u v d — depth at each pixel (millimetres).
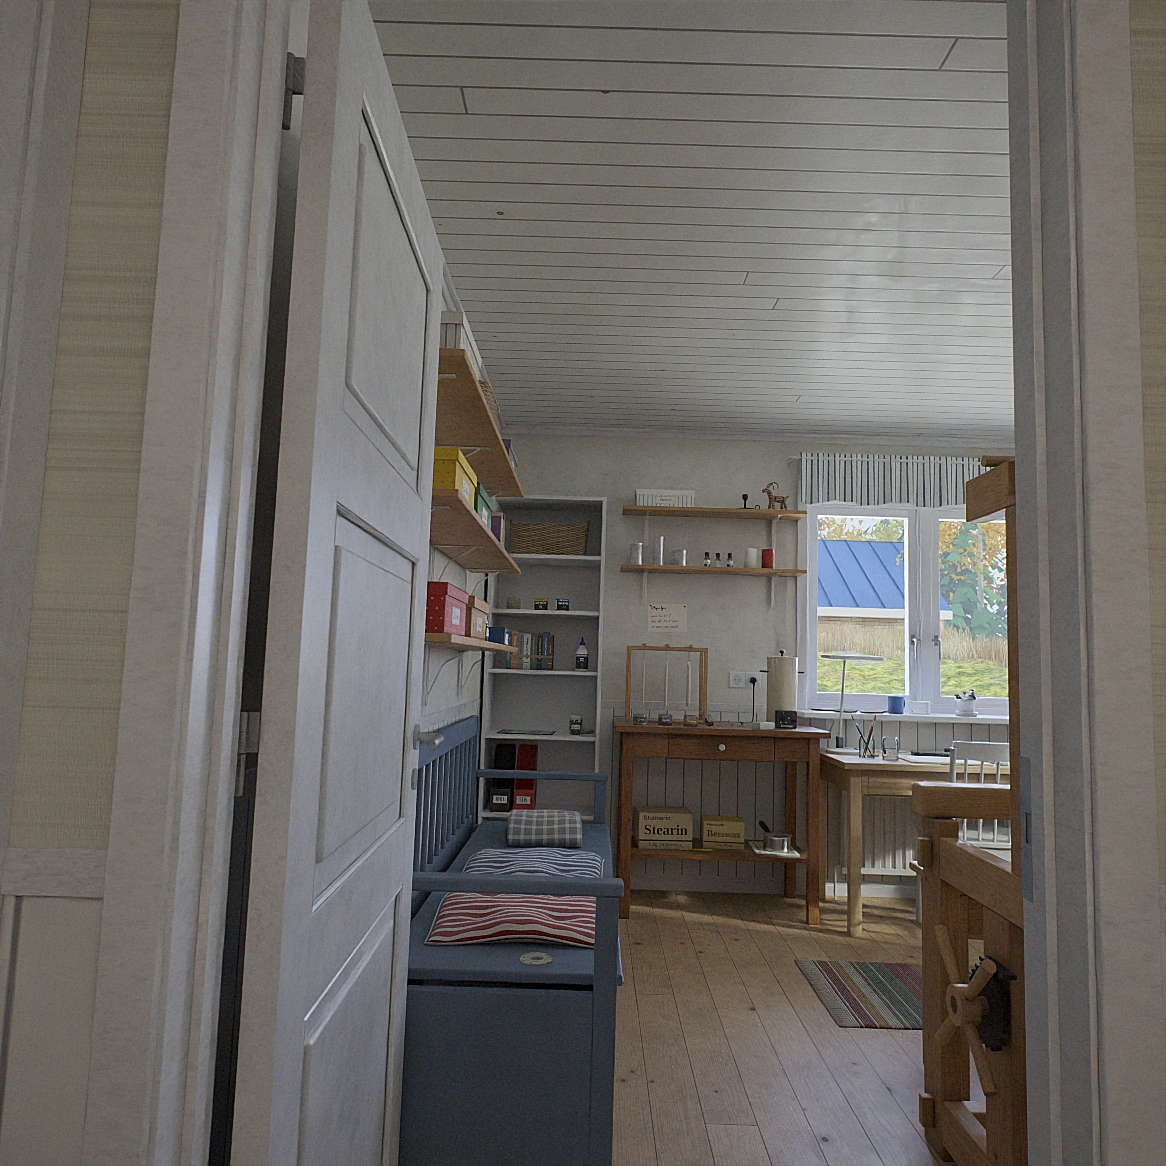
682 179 2244
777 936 3688
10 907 793
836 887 4385
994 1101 1773
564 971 1865
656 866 4411
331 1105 1182
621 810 3918
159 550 814
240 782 934
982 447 4617
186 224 846
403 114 2012
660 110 1968
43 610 820
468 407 2416
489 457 3003
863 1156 2032
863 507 4730
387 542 1417
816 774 3931
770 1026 2756
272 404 1434
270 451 1431
